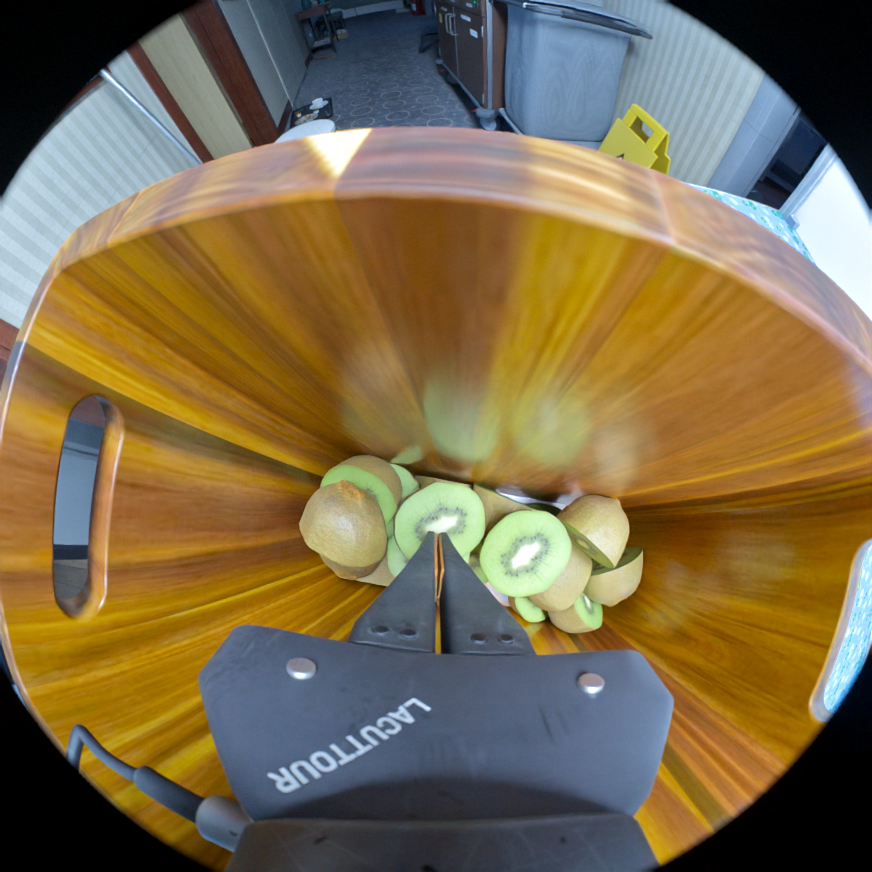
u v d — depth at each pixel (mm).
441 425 120
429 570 126
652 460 104
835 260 286
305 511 196
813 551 75
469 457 169
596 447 105
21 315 251
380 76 1729
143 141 470
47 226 259
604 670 55
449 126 1431
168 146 593
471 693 50
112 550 77
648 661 170
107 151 350
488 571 207
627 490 170
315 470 232
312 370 91
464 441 137
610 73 629
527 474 183
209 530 132
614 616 246
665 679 141
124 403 81
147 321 73
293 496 206
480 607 96
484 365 67
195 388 114
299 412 151
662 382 54
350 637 74
